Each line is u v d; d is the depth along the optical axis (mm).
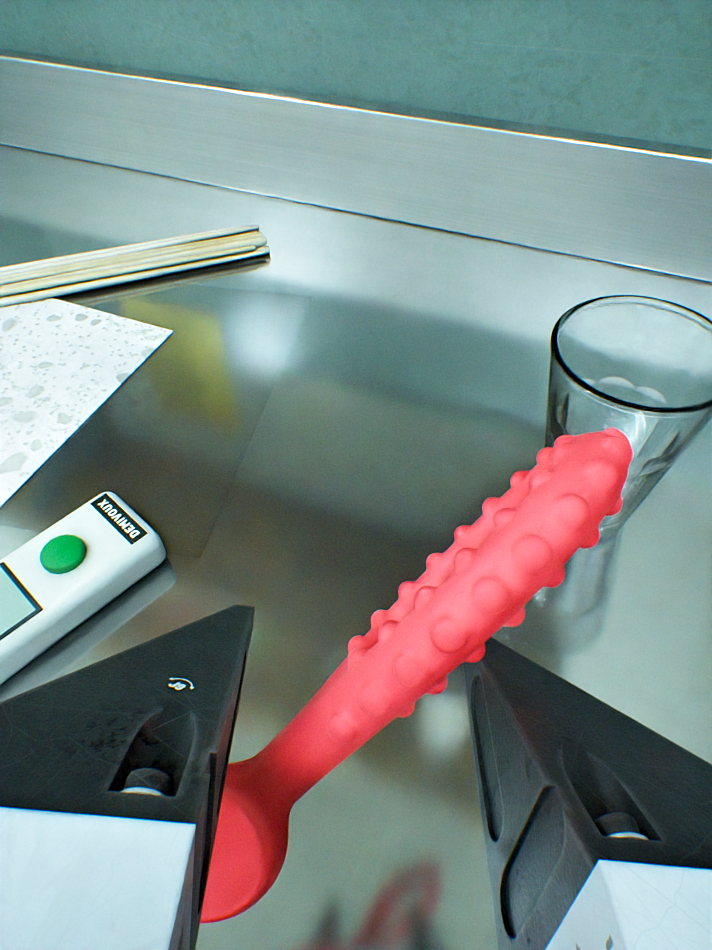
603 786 91
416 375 451
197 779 78
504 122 502
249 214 601
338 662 317
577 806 83
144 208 614
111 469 402
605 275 523
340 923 249
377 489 386
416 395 438
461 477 391
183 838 67
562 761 93
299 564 354
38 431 423
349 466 399
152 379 455
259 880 125
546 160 497
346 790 279
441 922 248
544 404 429
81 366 464
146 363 467
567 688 116
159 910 61
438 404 432
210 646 113
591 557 352
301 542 363
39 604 314
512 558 96
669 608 331
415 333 481
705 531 361
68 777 75
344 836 268
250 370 459
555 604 334
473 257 545
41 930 58
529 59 475
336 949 244
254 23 536
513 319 489
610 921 68
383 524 370
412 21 488
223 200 620
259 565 354
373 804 275
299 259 550
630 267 530
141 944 58
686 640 320
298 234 576
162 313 505
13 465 404
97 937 58
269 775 116
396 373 453
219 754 89
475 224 557
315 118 547
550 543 95
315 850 265
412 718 298
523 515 98
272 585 346
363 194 579
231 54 562
